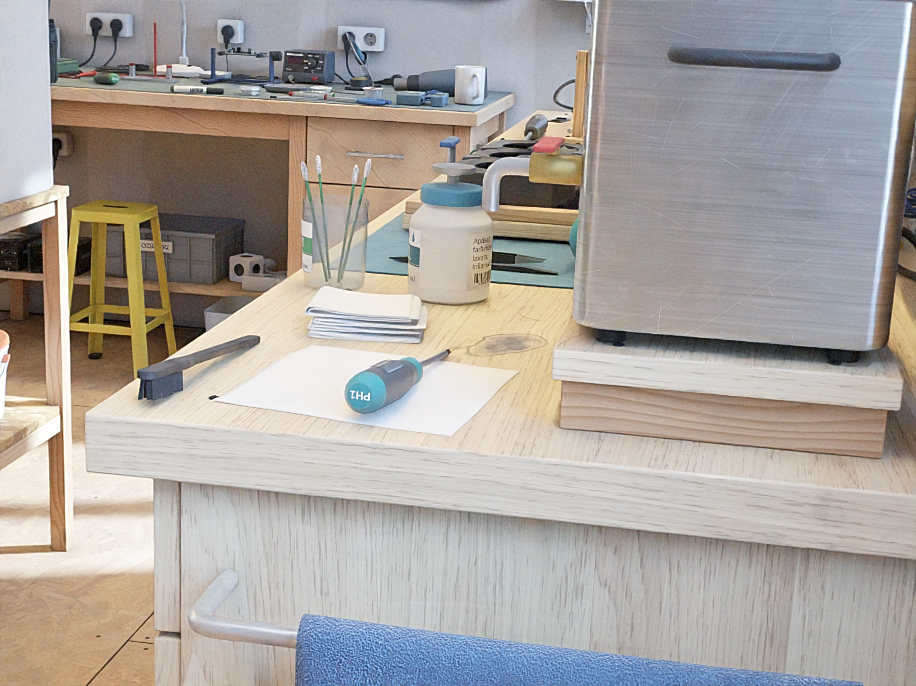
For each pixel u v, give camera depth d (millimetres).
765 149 792
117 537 3015
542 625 846
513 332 1073
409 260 1162
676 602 828
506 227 1418
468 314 1122
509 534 836
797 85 782
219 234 4278
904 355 1058
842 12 769
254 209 4577
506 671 774
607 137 806
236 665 888
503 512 813
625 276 822
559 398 914
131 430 841
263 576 870
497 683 777
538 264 1313
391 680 786
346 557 858
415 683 784
